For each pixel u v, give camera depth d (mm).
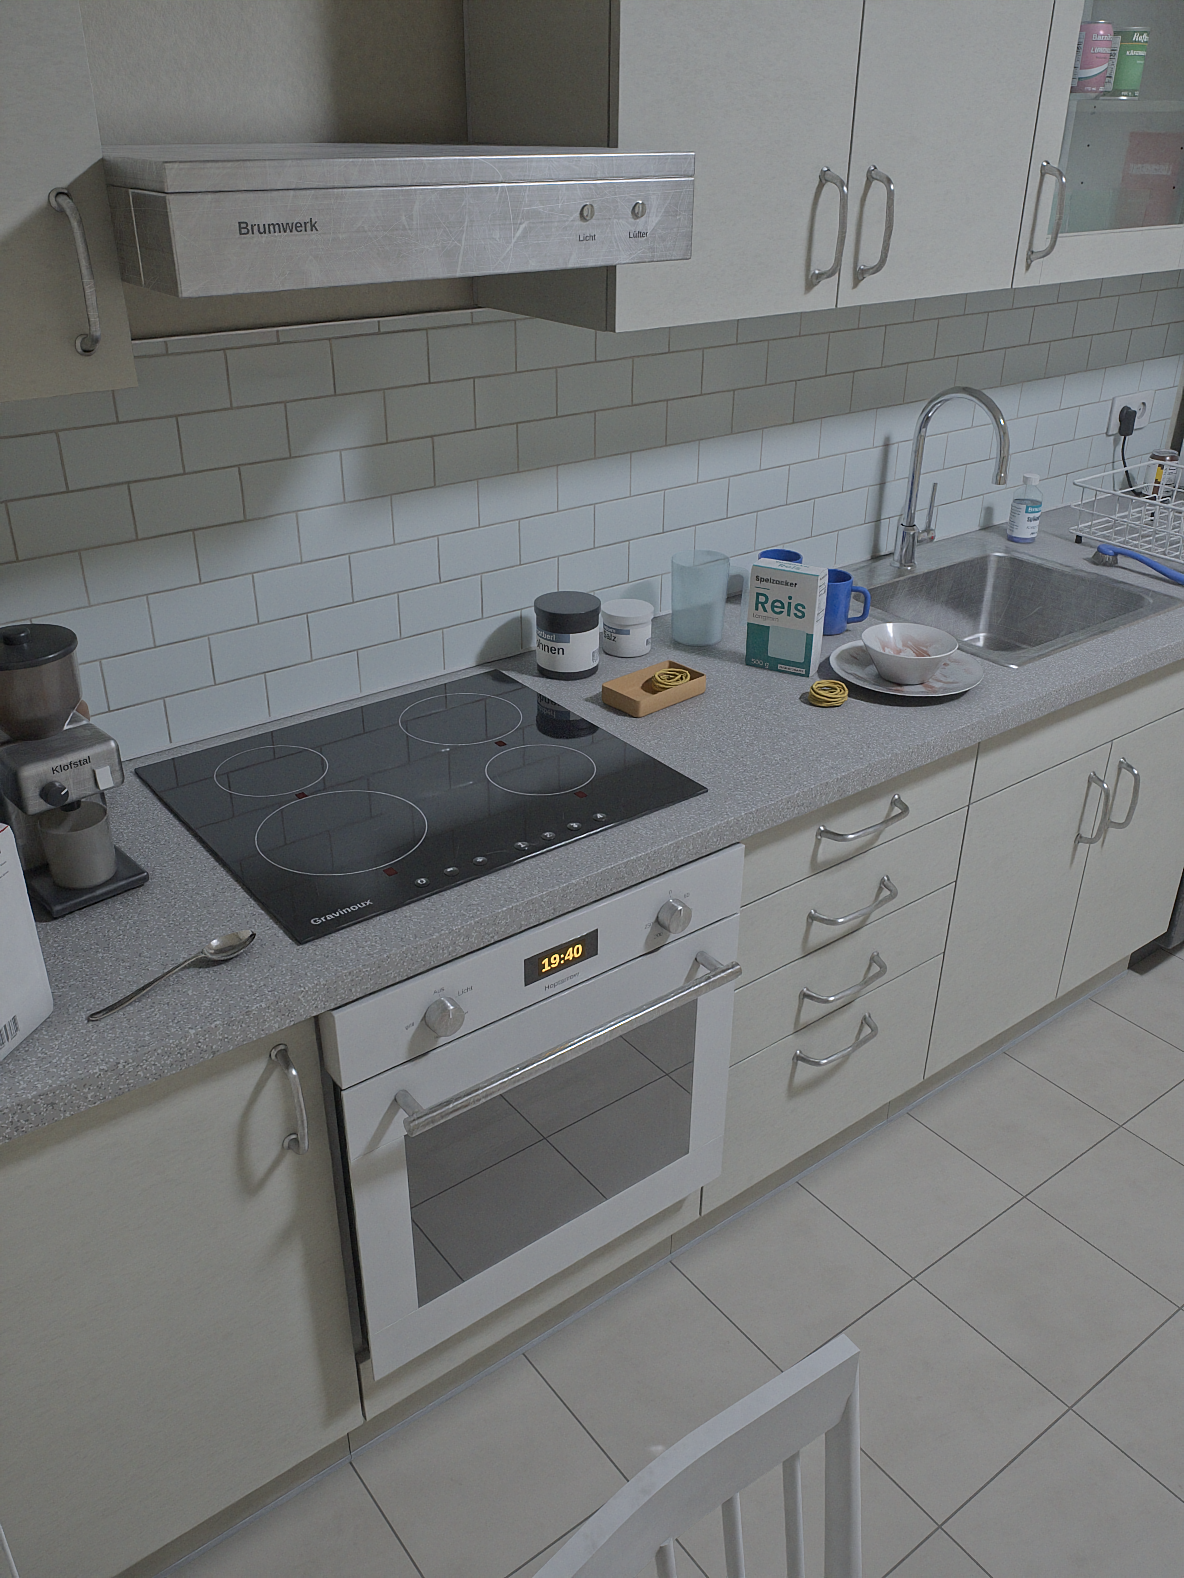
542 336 1920
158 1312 1417
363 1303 1611
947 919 2155
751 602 2032
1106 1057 2619
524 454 1981
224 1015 1275
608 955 1588
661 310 1637
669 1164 1850
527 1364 1971
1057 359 2712
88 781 1400
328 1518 1755
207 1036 1265
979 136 1865
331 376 1741
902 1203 2266
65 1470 1422
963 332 2497
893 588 2468
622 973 1618
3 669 1330
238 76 1535
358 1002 1373
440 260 1265
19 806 1369
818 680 2032
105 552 1646
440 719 1880
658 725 1880
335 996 1346
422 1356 1736
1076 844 2339
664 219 1407
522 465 1986
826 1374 957
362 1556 1709
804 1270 2134
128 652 1715
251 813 1627
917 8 1704
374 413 1801
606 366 2012
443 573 1974
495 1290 1709
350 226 1197
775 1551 1718
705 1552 1717
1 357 1196
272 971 1341
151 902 1455
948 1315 2056
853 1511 1043
